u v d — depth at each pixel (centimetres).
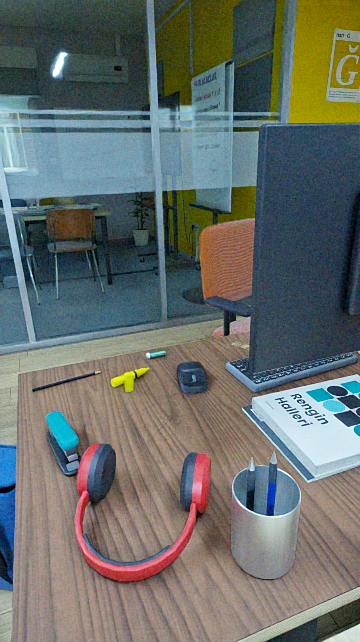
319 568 49.5
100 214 385.9
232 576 48.8
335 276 56.4
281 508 52.8
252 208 348.3
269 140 46.1
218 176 317.3
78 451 70.2
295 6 261.8
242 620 44.3
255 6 297.7
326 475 63.2
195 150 351.1
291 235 51.6
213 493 60.7
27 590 48.0
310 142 48.0
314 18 266.8
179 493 60.8
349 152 50.3
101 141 567.1
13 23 484.9
